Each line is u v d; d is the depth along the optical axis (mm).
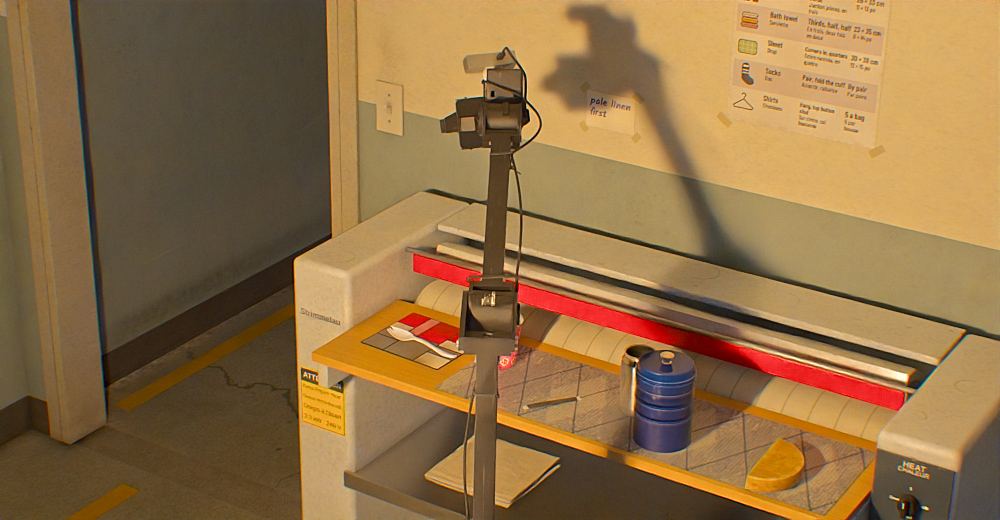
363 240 3465
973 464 2827
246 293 5556
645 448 2960
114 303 5037
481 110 2861
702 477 2888
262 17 5300
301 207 5704
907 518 2829
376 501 3610
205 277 5365
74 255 4616
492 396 2568
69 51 4424
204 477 4638
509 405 3097
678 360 2942
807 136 3256
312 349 3441
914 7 3058
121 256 5015
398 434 3621
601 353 3276
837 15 3140
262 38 5324
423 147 3763
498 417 3076
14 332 4722
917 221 3195
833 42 3162
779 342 3144
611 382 3183
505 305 2609
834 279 3330
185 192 5188
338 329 3383
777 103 3265
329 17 3764
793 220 3334
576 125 3528
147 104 4955
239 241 5466
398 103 3752
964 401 2902
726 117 3335
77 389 4752
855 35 3134
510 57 2990
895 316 3192
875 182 3214
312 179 5719
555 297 3304
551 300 3311
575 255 3417
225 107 5252
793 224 3337
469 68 2963
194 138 5164
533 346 3312
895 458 2802
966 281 3184
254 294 5593
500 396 3127
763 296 3260
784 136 3282
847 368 3080
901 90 3124
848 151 3221
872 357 3106
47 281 4591
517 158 3637
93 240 4899
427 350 3284
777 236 3365
